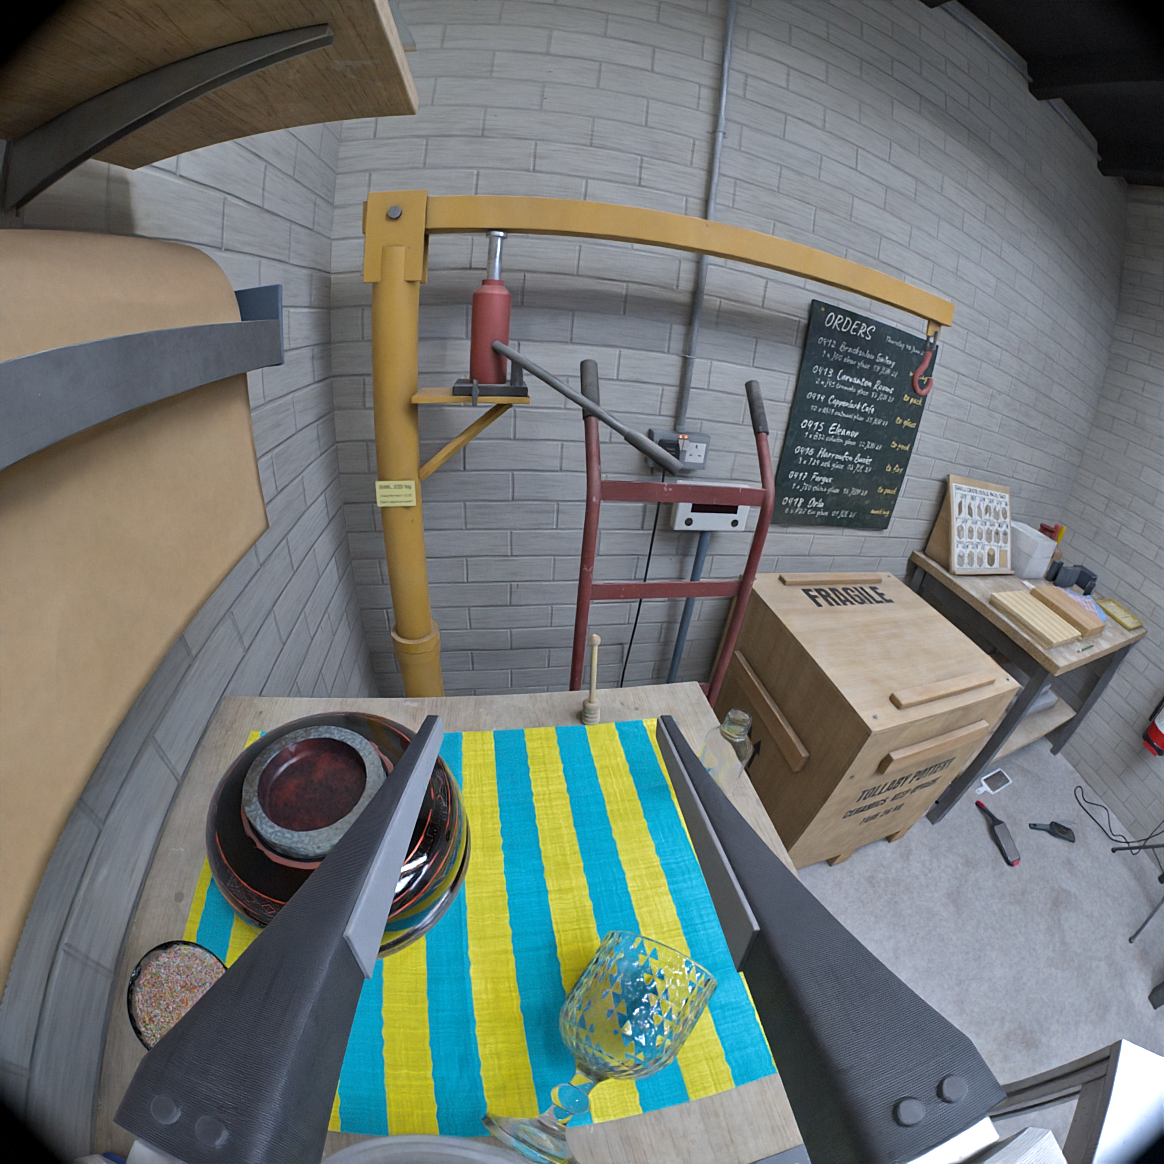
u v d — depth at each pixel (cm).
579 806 42.6
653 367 100.7
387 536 86.8
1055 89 49.4
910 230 89.3
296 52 11.2
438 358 90.3
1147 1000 44.4
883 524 136.6
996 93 62.0
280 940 5.2
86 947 15.1
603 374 99.5
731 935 7.2
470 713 51.9
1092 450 140.9
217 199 32.5
